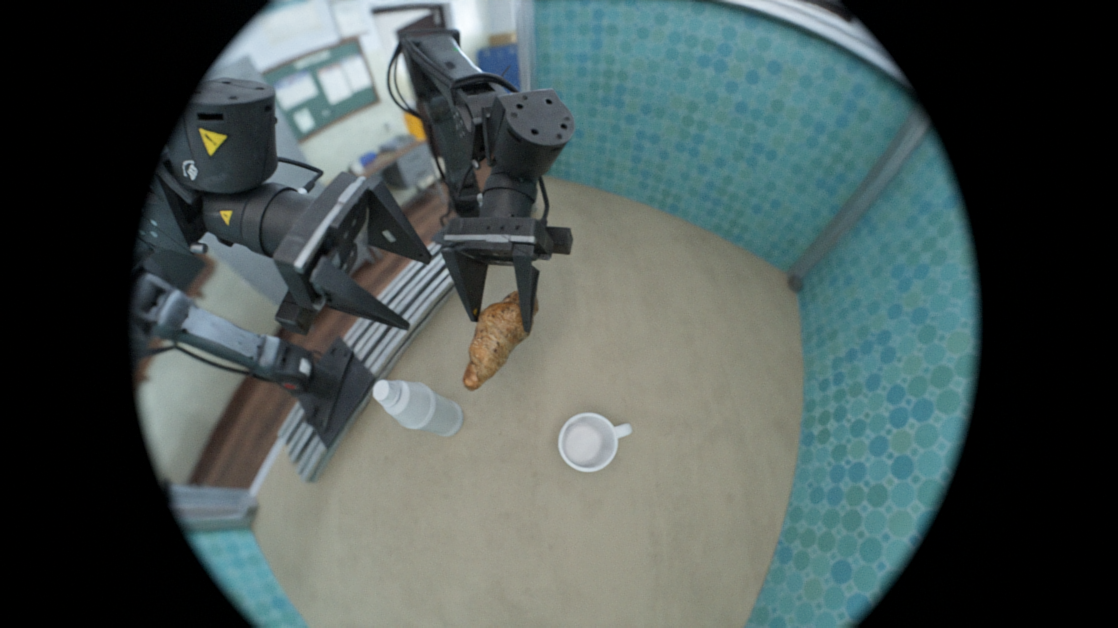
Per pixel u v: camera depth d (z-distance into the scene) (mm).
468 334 491
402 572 246
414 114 316
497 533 301
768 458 334
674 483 335
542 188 301
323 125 1106
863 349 254
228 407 1036
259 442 993
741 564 238
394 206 174
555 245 291
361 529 276
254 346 207
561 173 802
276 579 167
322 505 285
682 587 235
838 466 217
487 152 194
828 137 266
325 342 1473
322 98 965
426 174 1900
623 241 632
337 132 1249
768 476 316
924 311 134
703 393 416
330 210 120
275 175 810
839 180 309
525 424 399
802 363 431
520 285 228
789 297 538
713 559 254
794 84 239
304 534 243
